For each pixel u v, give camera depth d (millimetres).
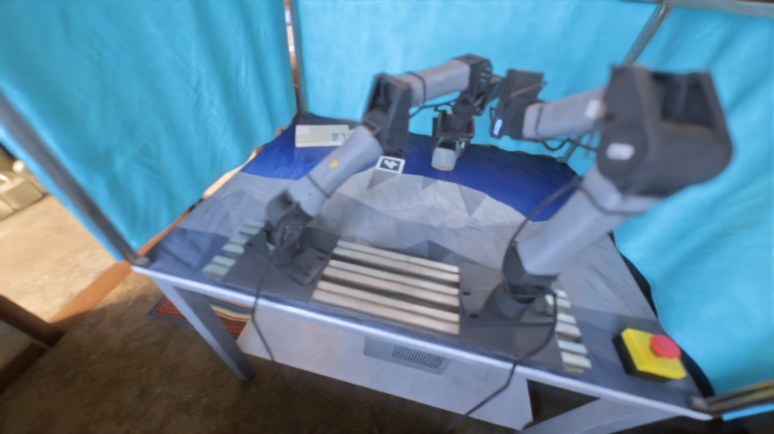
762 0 687
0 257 1489
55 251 1549
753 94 529
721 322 506
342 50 1061
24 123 376
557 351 487
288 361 1028
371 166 967
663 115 295
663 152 243
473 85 585
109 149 512
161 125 615
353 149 506
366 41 1007
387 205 815
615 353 541
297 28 1014
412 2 910
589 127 336
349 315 544
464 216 810
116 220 558
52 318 1276
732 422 1209
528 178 1004
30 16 382
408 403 1159
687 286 569
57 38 414
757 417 1242
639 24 824
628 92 266
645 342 507
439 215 803
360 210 787
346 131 1109
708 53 646
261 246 589
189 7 607
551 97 1011
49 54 408
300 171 904
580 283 663
